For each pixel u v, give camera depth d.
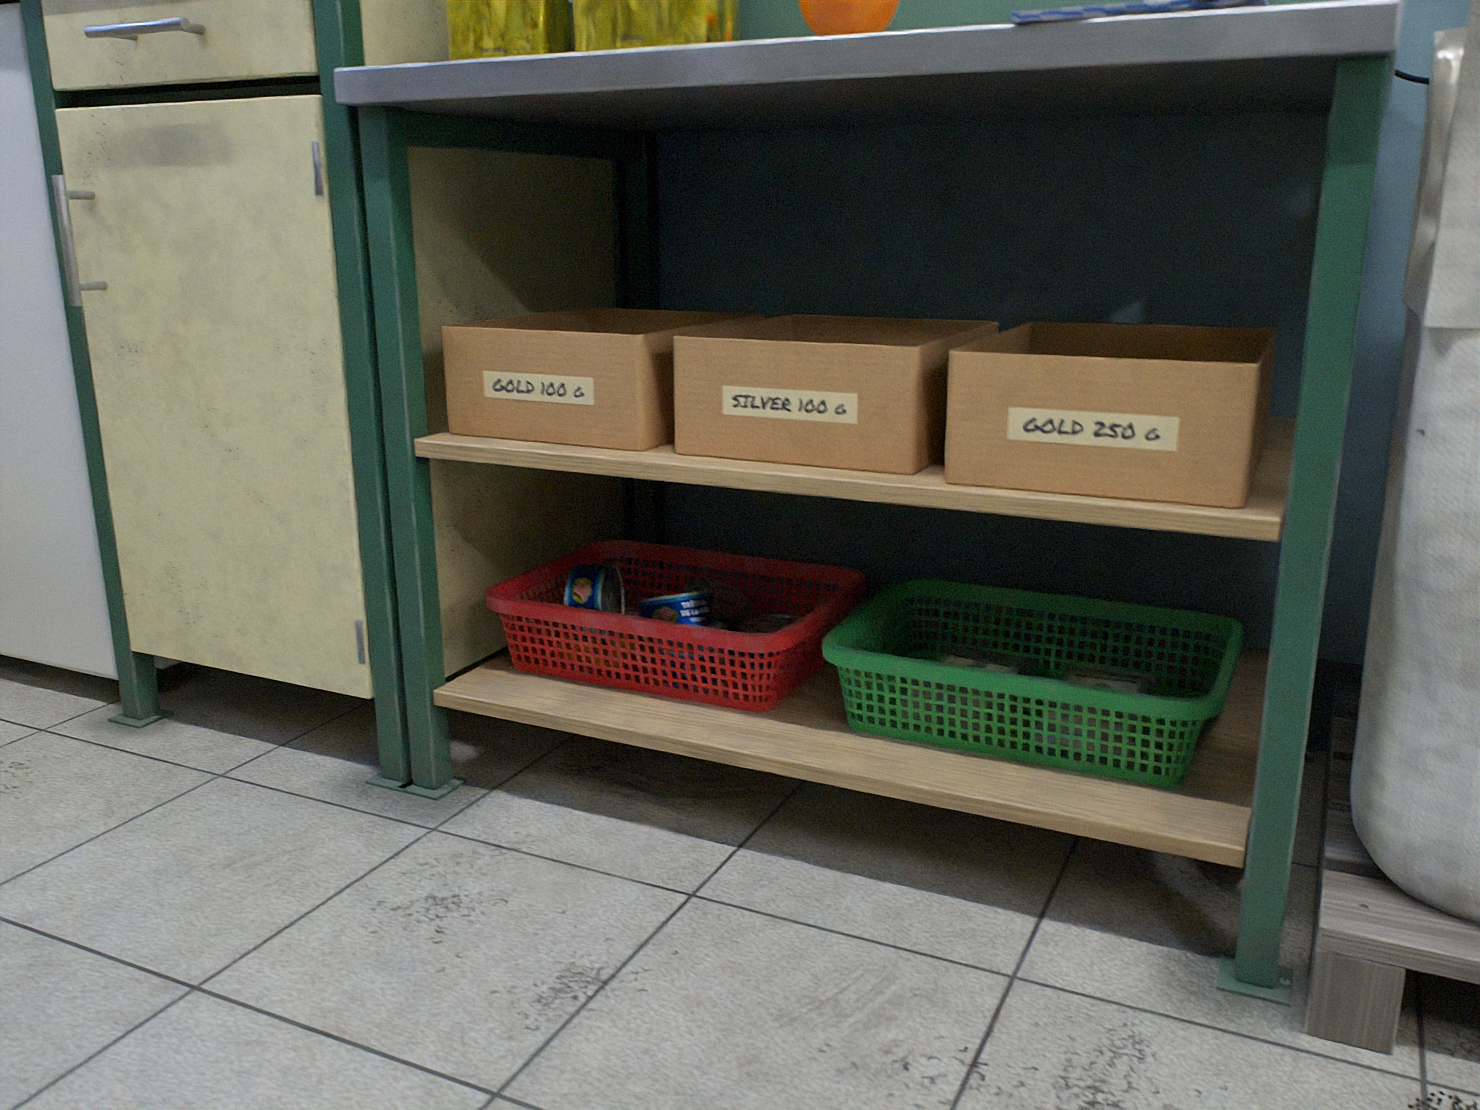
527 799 1.353
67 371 1.482
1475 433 0.836
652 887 1.176
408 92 1.133
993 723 1.155
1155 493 0.977
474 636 1.484
